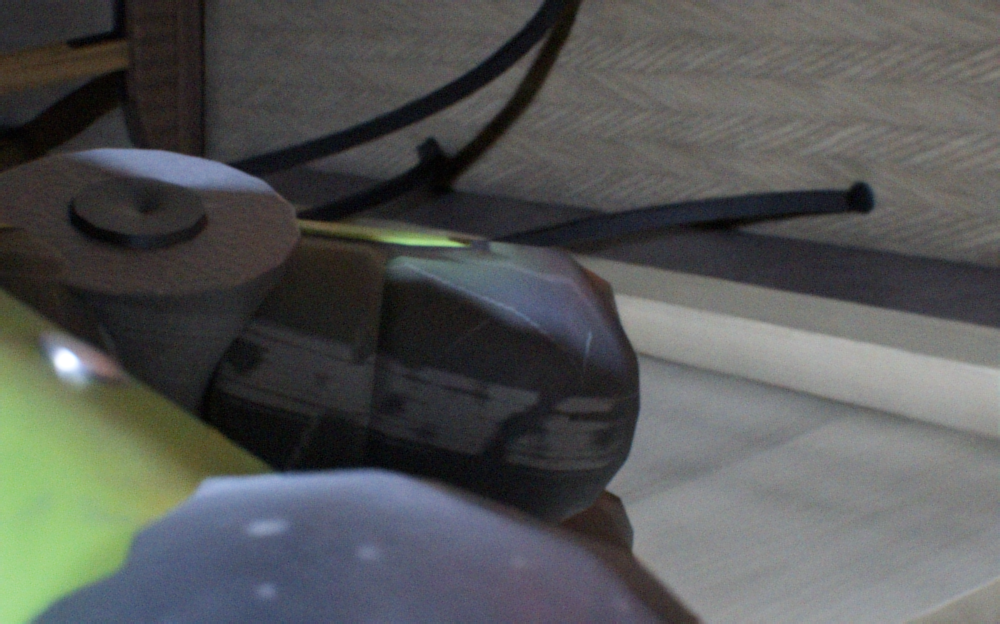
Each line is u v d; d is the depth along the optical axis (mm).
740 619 1203
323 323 84
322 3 2693
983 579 1205
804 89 1924
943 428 1475
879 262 1851
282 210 88
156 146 3072
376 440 84
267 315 84
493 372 84
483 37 2379
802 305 1658
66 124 3642
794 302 1670
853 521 1326
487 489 85
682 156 2116
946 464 1402
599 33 2180
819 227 1962
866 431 1495
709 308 1694
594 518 100
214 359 83
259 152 2988
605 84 2197
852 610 1191
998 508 1309
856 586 1224
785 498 1387
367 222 2284
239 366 83
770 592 1235
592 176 2268
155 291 81
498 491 85
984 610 1165
